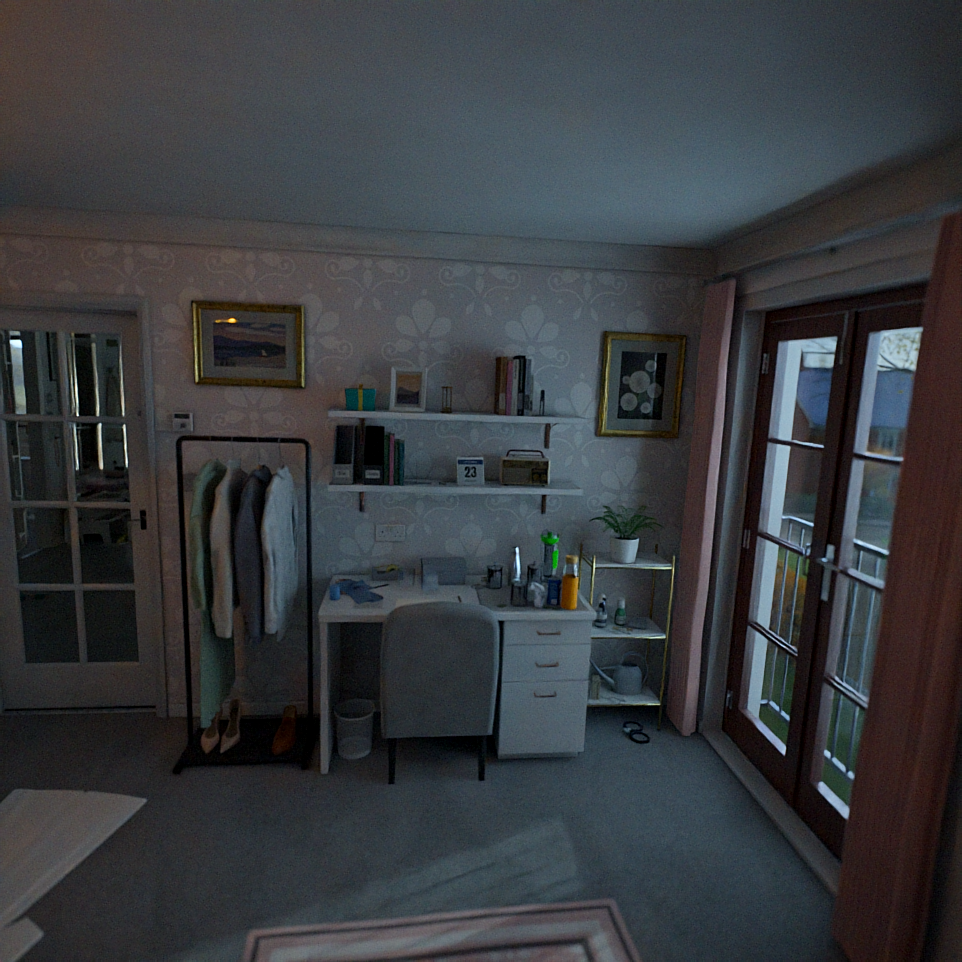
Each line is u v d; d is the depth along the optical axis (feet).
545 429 10.491
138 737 9.914
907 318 6.807
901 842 5.807
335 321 9.830
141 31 4.121
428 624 8.431
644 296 10.312
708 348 9.827
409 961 6.276
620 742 10.280
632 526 10.367
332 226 9.333
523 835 8.099
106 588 10.379
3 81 4.937
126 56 4.462
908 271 6.380
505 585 10.208
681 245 9.802
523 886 7.283
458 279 9.936
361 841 7.889
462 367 10.168
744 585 10.006
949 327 5.422
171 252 9.404
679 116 5.110
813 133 5.346
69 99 5.228
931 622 5.532
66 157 6.709
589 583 11.032
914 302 6.774
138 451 10.081
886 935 6.017
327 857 7.607
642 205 7.691
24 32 4.189
